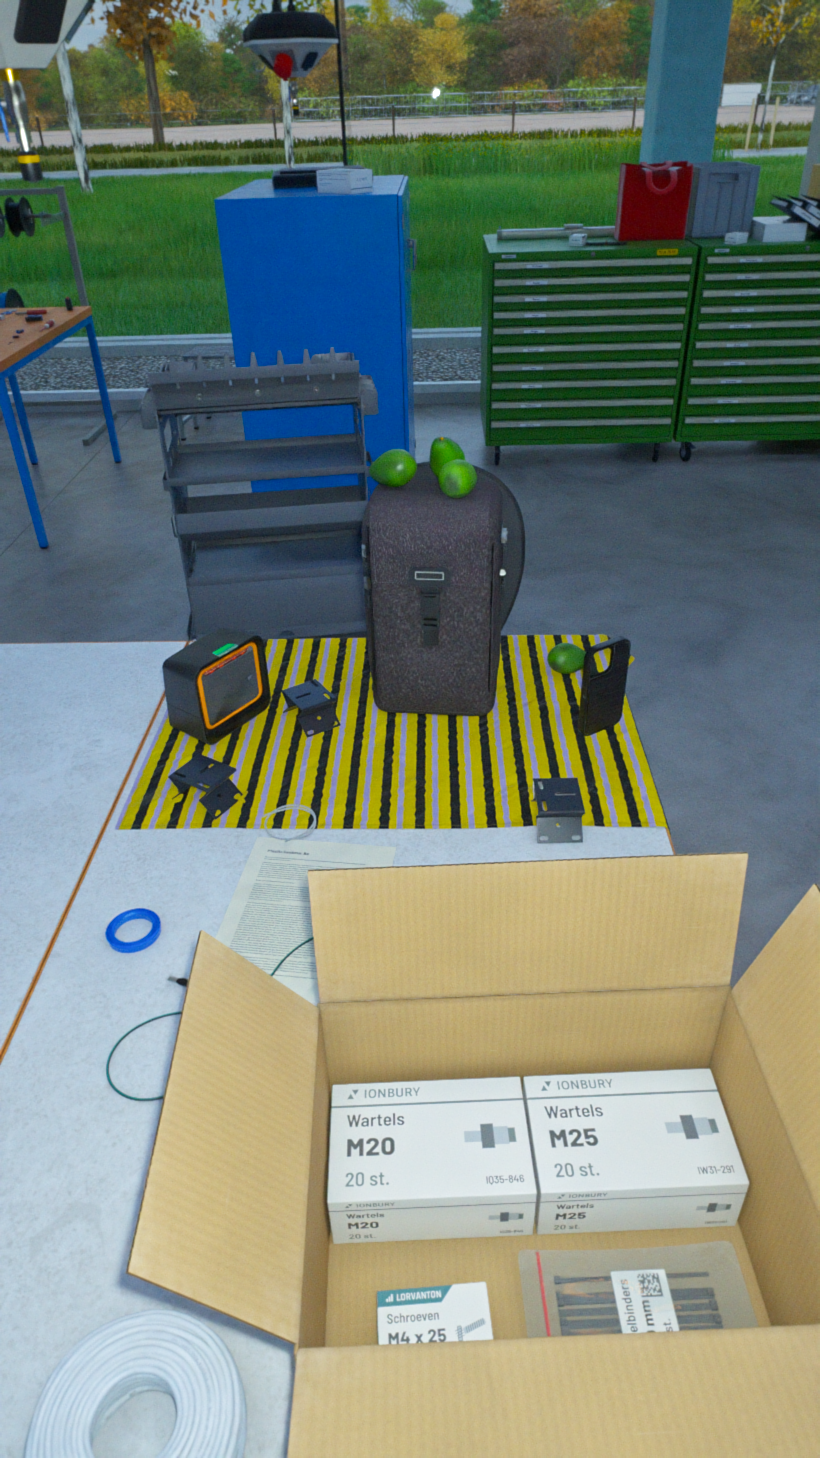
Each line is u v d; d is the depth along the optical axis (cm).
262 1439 75.0
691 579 395.6
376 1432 57.6
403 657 153.6
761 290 463.1
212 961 79.2
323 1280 80.9
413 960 85.4
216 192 1956.2
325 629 337.4
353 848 133.7
